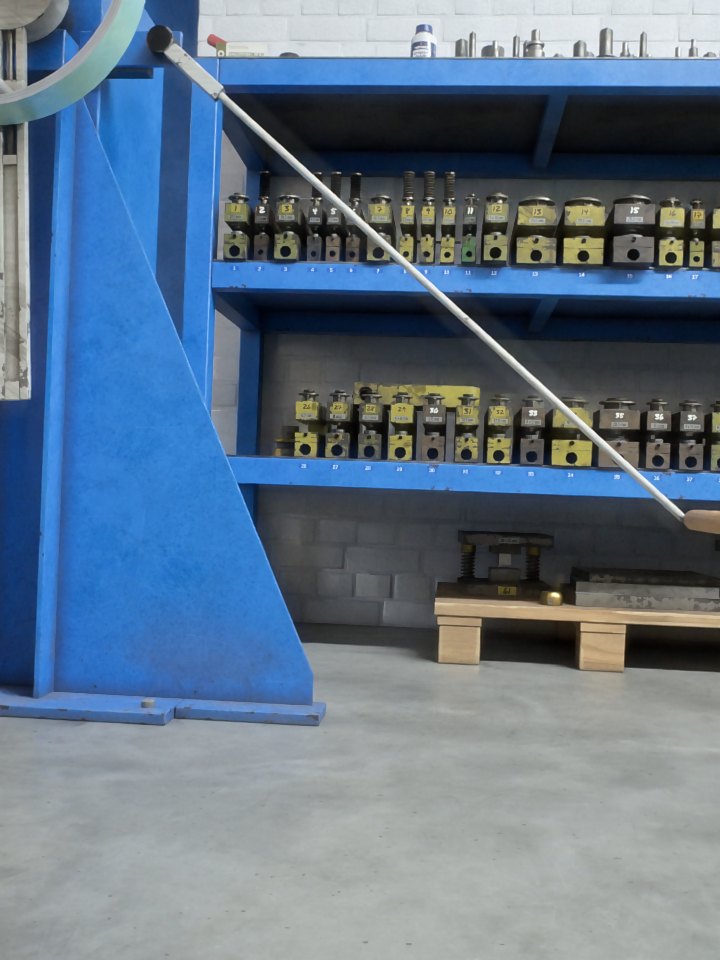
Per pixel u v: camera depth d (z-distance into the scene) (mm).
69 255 1812
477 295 2322
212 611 1788
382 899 996
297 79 2334
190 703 1754
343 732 1672
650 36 2951
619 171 2893
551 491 2275
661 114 2591
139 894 986
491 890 1028
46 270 1851
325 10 3031
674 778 1468
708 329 2867
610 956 890
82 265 1815
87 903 961
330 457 2323
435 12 3005
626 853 1150
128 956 857
